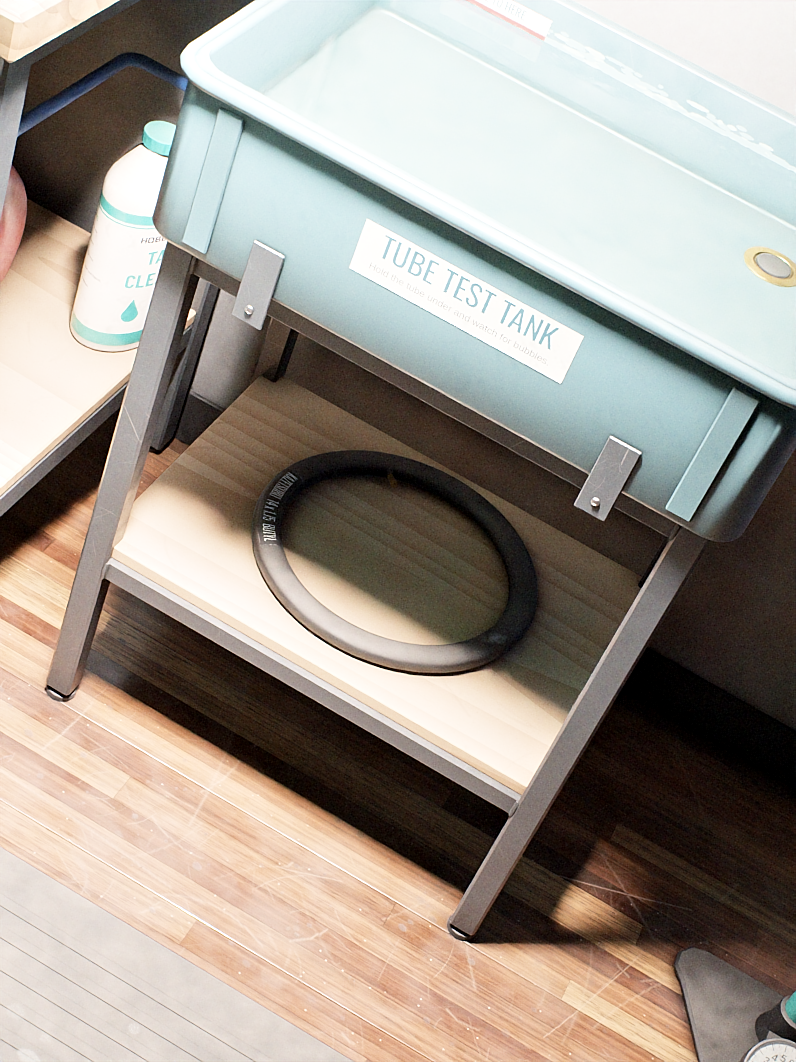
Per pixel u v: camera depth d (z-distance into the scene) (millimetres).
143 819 1897
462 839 2014
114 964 1757
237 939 1828
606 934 1982
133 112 2105
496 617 1927
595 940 1971
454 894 1956
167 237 1547
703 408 1422
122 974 1752
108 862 1845
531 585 1949
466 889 1966
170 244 1575
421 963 1878
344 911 1894
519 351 1463
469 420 1551
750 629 2143
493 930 1937
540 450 1537
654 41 1803
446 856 1990
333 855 1942
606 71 1763
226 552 1868
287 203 1478
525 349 1460
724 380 1401
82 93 1924
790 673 2154
